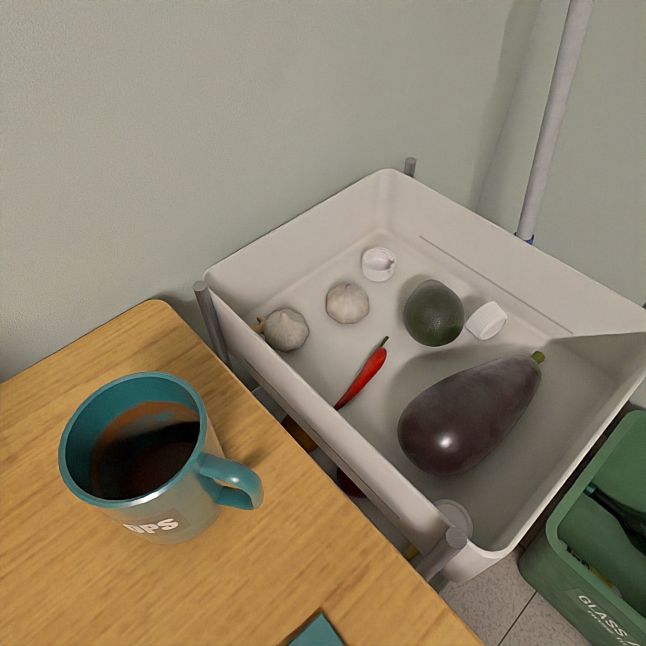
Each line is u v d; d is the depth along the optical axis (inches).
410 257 24.17
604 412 15.93
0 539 12.29
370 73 20.07
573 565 27.89
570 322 19.40
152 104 14.30
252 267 19.96
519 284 20.35
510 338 20.85
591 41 25.30
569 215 31.83
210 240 19.41
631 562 37.66
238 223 19.95
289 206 21.59
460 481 16.87
